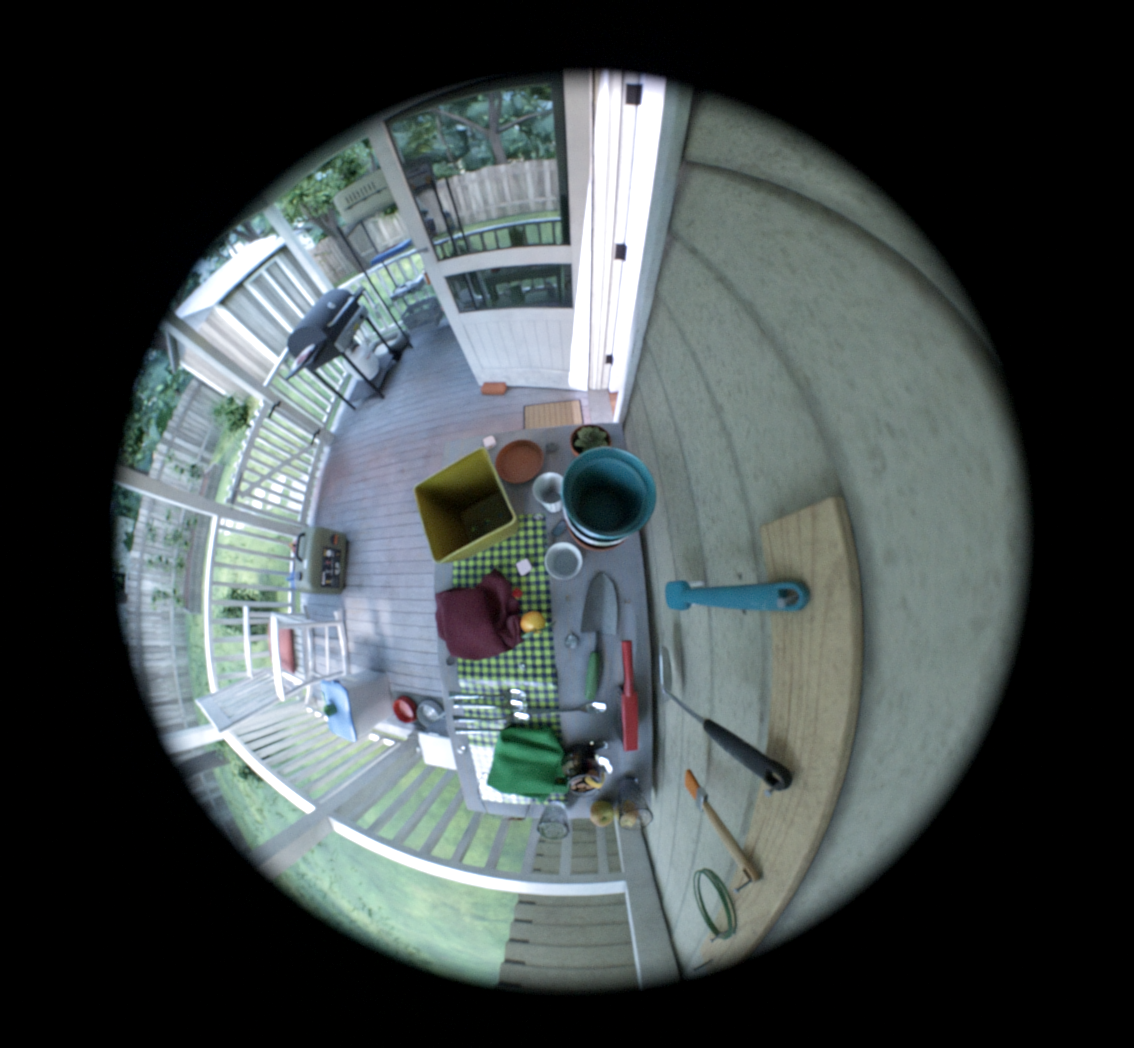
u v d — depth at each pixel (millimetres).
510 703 524
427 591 1461
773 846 73
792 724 115
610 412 1695
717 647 280
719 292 180
